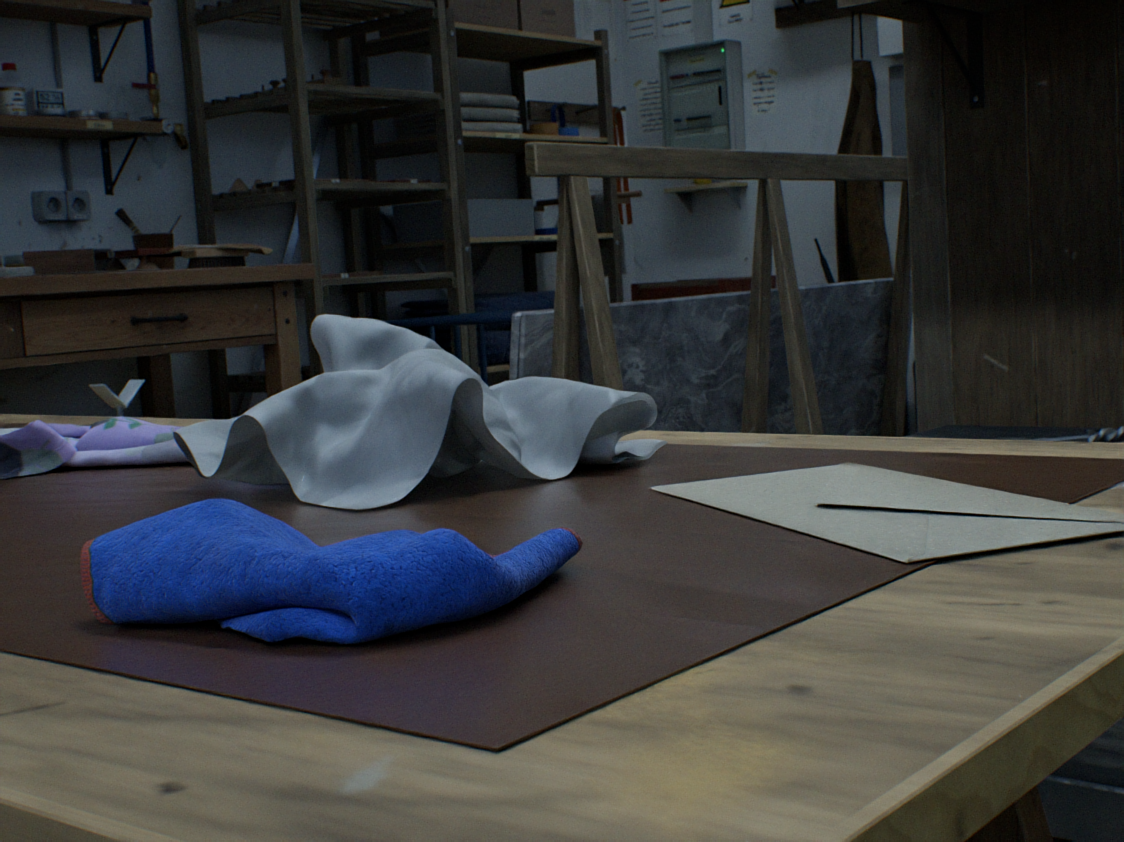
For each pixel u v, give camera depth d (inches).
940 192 98.48
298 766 13.48
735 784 12.32
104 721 15.31
